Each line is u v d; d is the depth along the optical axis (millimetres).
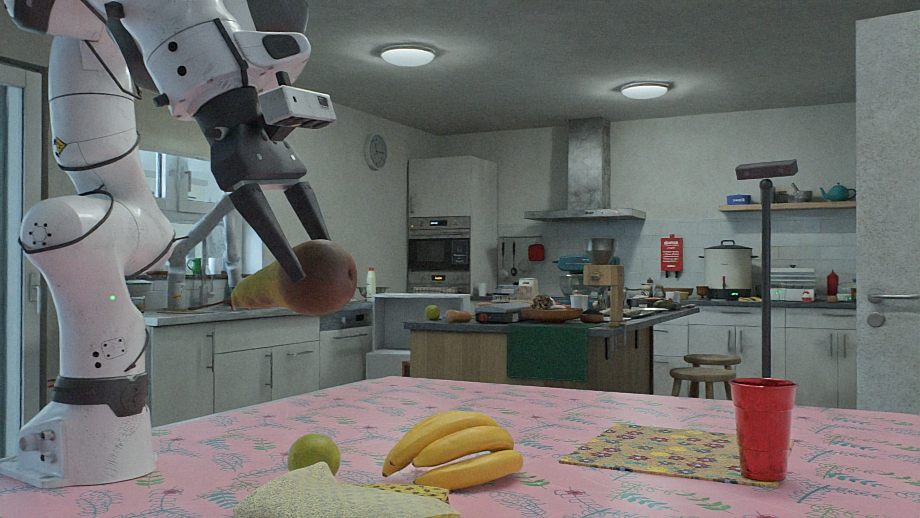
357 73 5128
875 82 2853
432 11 3888
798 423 1500
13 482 1076
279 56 687
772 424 1063
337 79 5293
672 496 1017
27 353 3790
